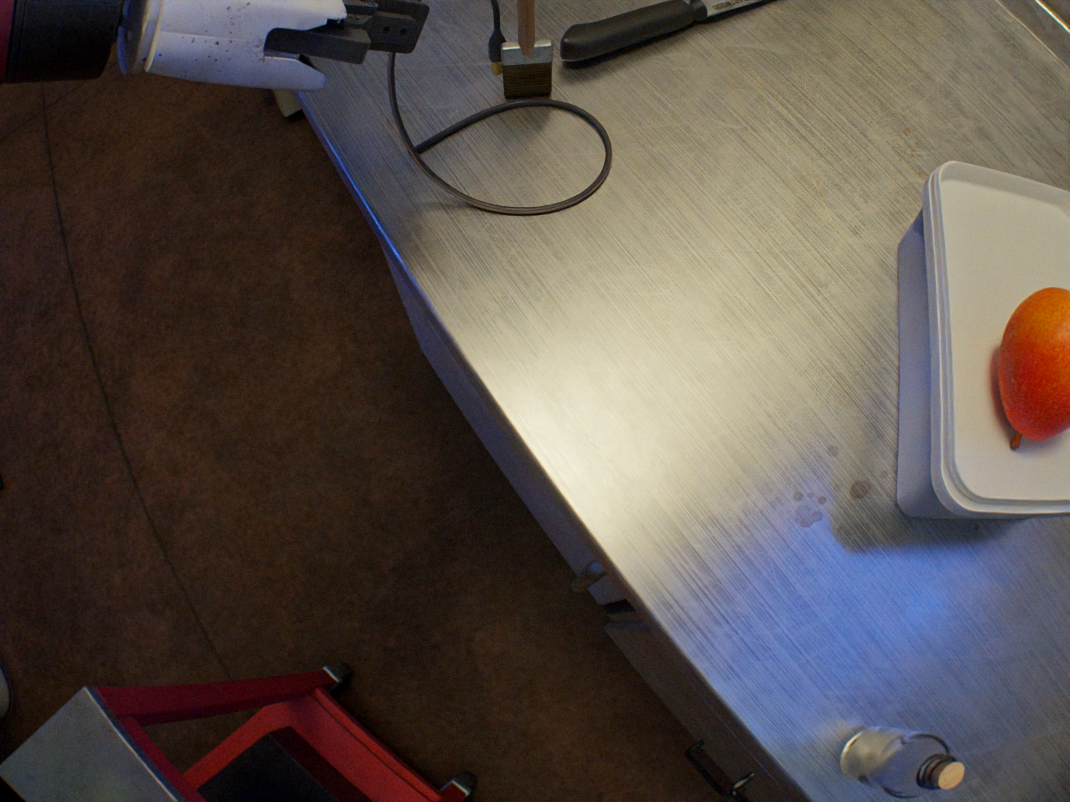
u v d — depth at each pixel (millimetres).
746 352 424
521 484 966
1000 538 353
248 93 1693
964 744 279
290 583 1100
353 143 502
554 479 383
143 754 338
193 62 280
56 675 913
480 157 497
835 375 416
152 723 423
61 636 965
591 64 545
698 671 324
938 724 291
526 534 1173
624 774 931
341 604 1088
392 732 963
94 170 1567
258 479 1200
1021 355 299
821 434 396
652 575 354
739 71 546
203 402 1273
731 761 656
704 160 499
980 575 341
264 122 1642
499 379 414
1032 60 581
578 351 424
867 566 351
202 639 1020
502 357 421
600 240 464
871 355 423
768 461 388
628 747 961
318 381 1311
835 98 535
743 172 494
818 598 343
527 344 426
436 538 1164
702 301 442
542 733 976
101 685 926
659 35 564
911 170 501
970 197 406
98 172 1564
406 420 1278
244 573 1101
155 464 1196
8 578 1007
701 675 323
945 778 200
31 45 223
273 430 1253
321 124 512
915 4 608
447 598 1106
